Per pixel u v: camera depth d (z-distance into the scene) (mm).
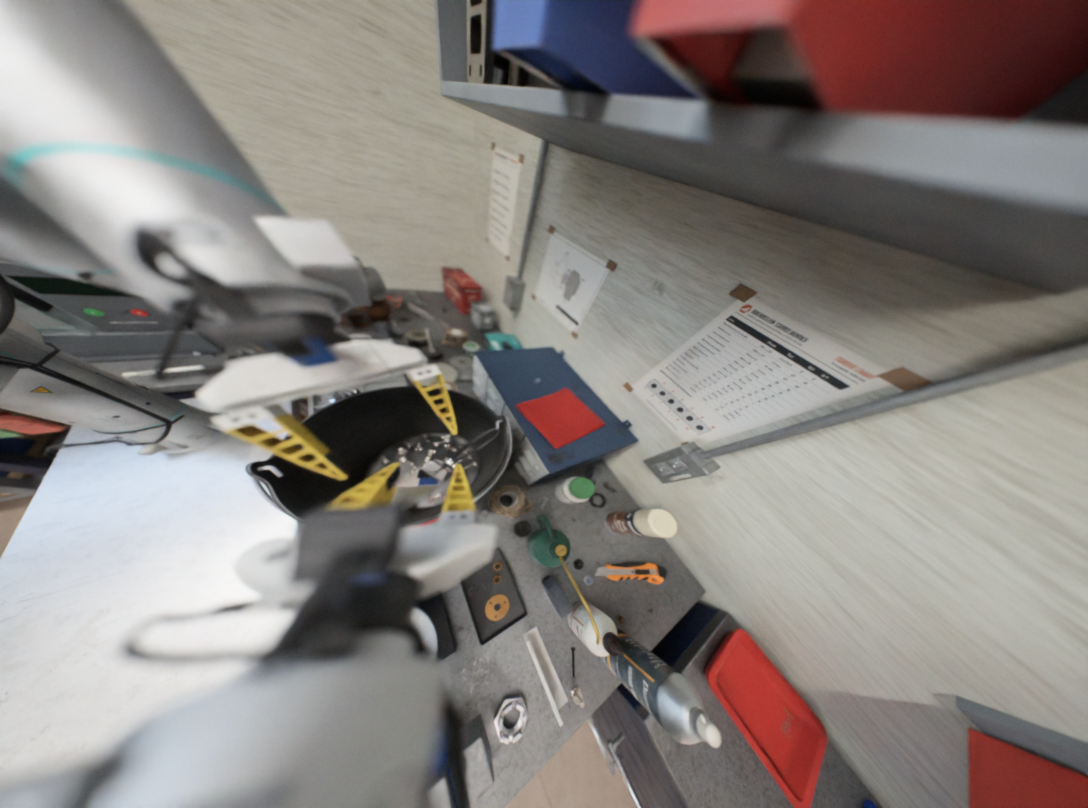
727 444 378
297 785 55
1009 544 211
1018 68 114
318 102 587
